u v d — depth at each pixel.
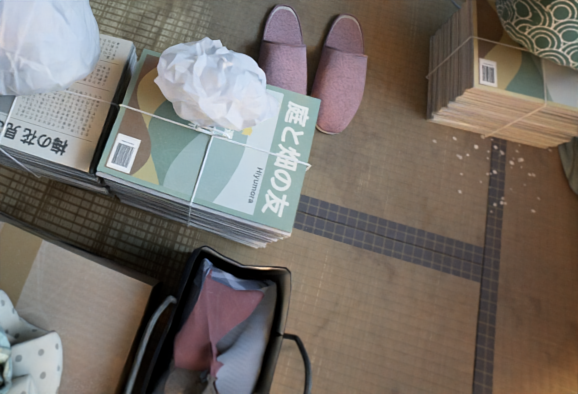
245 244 0.774
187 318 0.458
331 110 0.849
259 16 0.986
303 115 0.620
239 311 0.461
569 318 0.707
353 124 0.876
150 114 0.625
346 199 0.814
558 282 0.731
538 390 0.664
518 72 0.722
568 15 0.595
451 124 0.858
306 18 0.982
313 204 0.812
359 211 0.803
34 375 0.414
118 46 0.717
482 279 0.740
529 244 0.761
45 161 0.660
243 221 0.570
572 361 0.680
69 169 0.678
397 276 0.750
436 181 0.820
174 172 0.591
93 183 0.735
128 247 0.788
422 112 0.882
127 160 0.599
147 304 0.497
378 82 0.913
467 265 0.751
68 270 0.504
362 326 0.717
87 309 0.485
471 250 0.762
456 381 0.674
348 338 0.710
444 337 0.703
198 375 0.435
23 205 0.823
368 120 0.879
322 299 0.740
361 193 0.817
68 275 0.502
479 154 0.839
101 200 0.825
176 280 0.762
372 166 0.839
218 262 0.773
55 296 0.492
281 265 0.768
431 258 0.760
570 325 0.702
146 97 0.637
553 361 0.681
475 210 0.793
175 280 0.762
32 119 0.668
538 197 0.797
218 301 0.466
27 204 0.823
